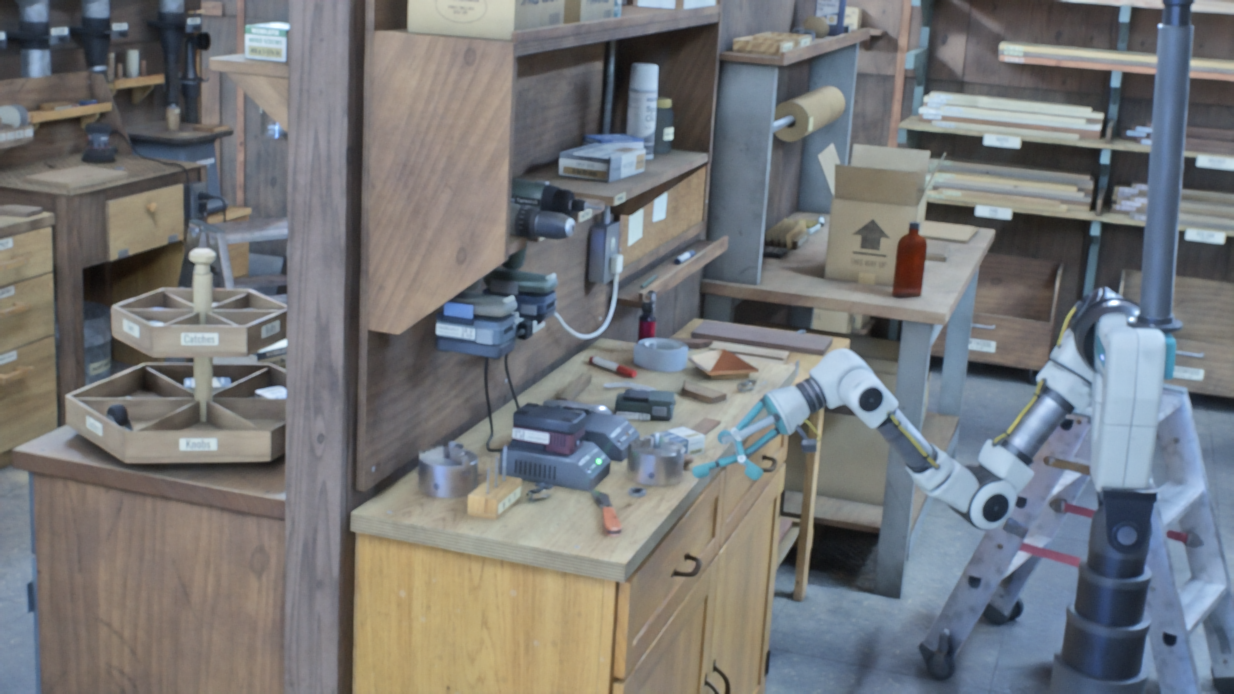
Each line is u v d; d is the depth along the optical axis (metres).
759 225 4.495
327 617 2.596
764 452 3.396
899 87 7.206
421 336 2.713
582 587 2.494
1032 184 6.804
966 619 4.094
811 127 4.969
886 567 4.600
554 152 3.215
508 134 2.364
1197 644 4.435
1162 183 2.591
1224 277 6.962
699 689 3.078
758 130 4.435
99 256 5.405
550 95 3.150
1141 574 2.749
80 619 2.808
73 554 2.781
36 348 5.197
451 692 2.613
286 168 8.280
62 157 5.885
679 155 3.439
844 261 4.646
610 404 3.222
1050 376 2.878
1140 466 2.665
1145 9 6.820
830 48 4.948
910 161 4.870
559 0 2.598
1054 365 2.878
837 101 5.371
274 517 2.621
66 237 5.243
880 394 2.699
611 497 2.711
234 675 2.730
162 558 2.723
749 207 4.492
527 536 2.520
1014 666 4.230
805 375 4.033
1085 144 6.567
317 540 2.569
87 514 2.752
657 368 3.477
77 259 5.273
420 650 2.614
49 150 5.830
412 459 2.786
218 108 8.316
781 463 3.565
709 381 3.426
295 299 2.482
